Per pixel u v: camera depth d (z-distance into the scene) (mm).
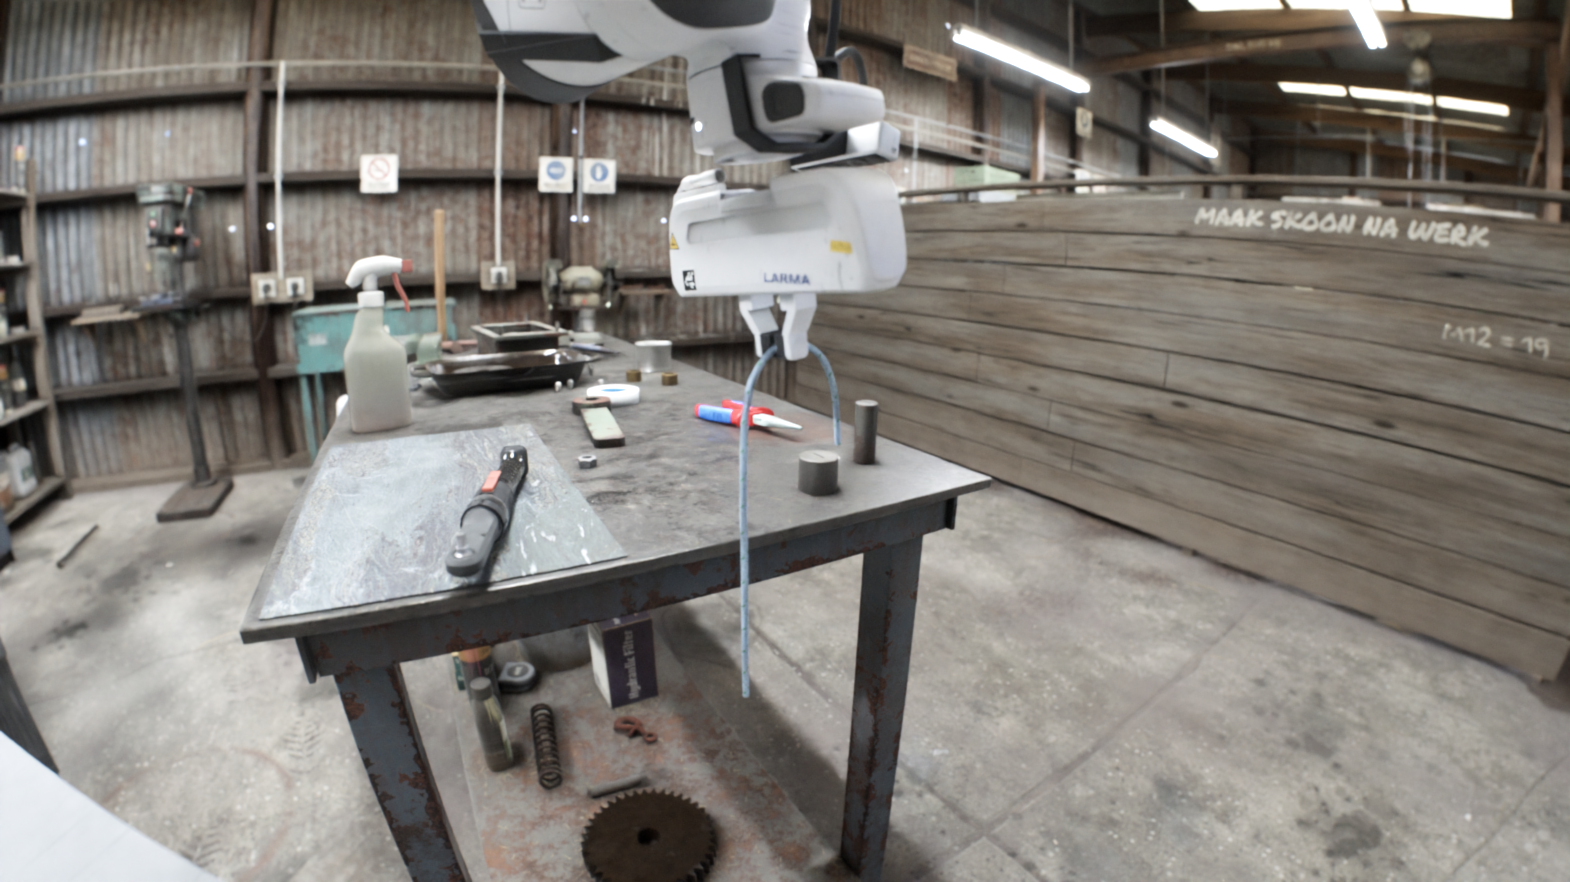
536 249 3648
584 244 3812
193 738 1045
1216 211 2098
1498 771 960
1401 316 1579
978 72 5155
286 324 2899
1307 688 1451
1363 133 7465
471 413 894
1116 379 2646
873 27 4639
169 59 2184
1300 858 916
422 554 445
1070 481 2818
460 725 1054
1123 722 1424
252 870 785
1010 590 2132
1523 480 1269
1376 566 1691
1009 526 2694
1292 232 1864
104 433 2343
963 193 3213
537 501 570
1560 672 1124
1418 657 1491
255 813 913
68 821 158
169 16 2123
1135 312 2456
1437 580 1507
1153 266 2359
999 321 3088
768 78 344
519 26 317
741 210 412
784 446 789
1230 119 8670
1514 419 1328
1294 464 1945
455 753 1230
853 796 801
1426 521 1544
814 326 4466
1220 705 1439
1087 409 2714
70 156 1966
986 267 3117
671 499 599
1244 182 1999
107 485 2295
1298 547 1950
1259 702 1427
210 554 1906
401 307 2633
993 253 3068
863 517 592
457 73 3142
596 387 1012
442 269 1604
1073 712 1476
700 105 374
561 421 869
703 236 450
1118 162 6882
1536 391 1225
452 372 1067
